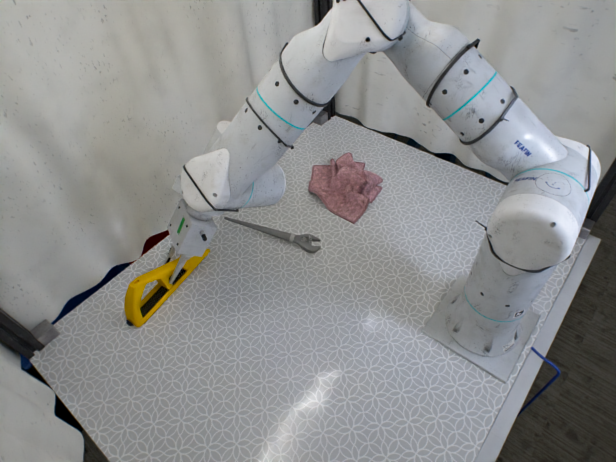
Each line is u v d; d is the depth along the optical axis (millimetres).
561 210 578
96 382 902
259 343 938
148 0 855
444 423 806
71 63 796
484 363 867
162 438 819
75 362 935
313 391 861
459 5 1003
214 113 1107
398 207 1185
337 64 601
